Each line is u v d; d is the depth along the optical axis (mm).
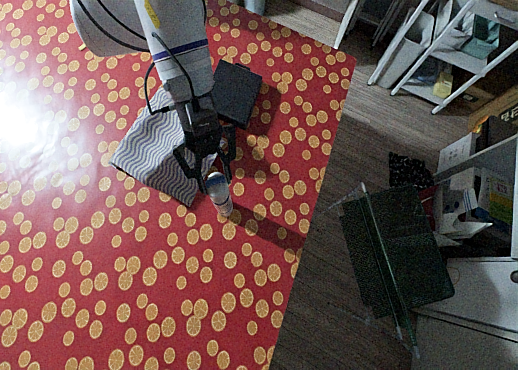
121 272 613
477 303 1031
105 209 656
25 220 646
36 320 582
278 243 635
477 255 1515
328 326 1402
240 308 592
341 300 1440
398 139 1728
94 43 404
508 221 1210
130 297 597
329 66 788
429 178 1576
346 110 1789
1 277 608
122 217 650
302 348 1370
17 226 642
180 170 659
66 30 820
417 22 1581
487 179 1279
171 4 292
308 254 1510
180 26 304
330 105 749
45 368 555
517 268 924
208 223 648
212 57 795
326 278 1472
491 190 1249
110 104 744
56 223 645
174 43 310
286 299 599
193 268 617
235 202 664
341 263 1496
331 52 804
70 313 587
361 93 1830
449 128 1755
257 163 695
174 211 656
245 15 844
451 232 1089
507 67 1702
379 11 1700
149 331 577
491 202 1232
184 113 367
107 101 747
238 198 667
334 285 1462
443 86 1650
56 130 719
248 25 832
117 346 568
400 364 1353
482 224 1024
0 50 796
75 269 614
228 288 604
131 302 594
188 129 380
